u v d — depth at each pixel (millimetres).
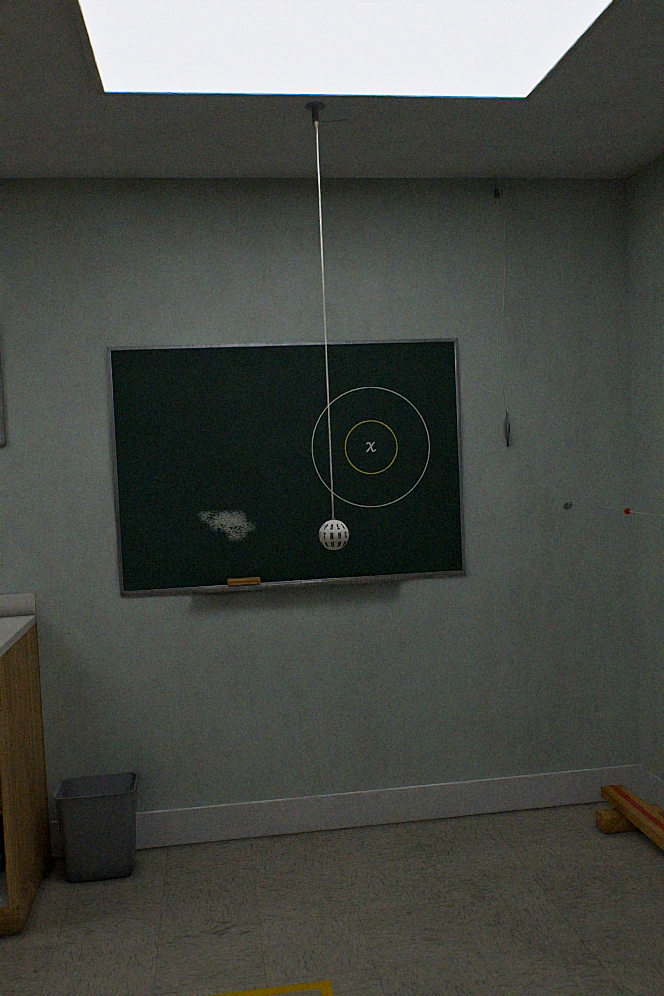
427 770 3370
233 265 3180
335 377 3239
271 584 3239
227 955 2508
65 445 3127
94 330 3123
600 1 1937
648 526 3333
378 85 2343
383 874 2948
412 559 3312
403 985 2333
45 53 2130
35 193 3073
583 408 3390
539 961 2414
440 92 2407
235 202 3171
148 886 2932
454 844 3147
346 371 3244
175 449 3171
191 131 2691
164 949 2551
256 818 3270
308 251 3215
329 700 3304
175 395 3162
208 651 3232
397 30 2035
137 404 3145
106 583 3169
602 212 3365
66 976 2436
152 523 3171
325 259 3225
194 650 3224
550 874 2898
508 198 3311
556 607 3412
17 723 2763
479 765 3398
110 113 2522
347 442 3257
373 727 3332
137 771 3216
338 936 2583
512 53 2181
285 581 3246
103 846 2973
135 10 1892
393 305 3268
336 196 3220
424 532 3314
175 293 3156
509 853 3060
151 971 2444
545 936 2535
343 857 3084
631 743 3483
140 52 2091
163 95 2340
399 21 1992
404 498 3297
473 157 3049
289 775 3295
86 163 2940
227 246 3174
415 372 3280
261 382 3202
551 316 3355
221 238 3170
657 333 3195
